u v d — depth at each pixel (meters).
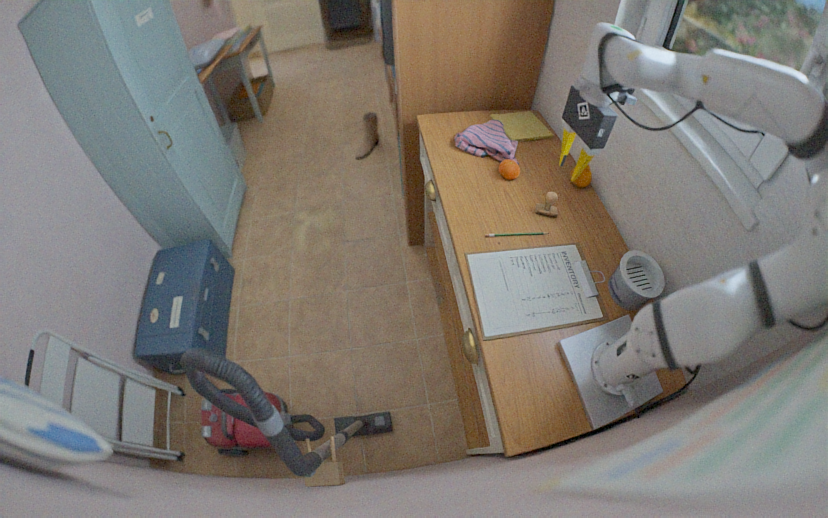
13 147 0.473
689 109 0.564
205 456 1.266
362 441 1.364
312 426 1.257
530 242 0.822
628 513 0.096
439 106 1.174
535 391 0.626
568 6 0.772
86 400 0.801
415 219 1.732
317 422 1.249
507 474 0.380
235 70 2.810
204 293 1.442
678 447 0.160
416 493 0.369
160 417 1.343
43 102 0.590
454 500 0.266
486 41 0.954
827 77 0.155
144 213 1.401
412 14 0.841
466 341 0.800
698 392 0.476
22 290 0.582
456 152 1.010
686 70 0.327
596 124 0.498
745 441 0.094
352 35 3.956
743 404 0.160
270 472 1.261
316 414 1.424
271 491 0.526
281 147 2.479
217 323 1.531
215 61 1.701
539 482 0.252
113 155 1.043
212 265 1.565
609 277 0.766
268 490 0.548
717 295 0.262
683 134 0.518
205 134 1.557
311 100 2.887
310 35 3.729
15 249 0.549
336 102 2.833
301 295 1.759
